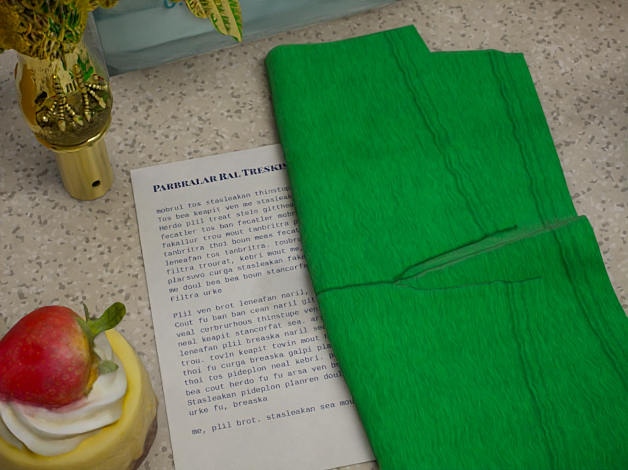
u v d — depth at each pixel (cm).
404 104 69.0
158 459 59.7
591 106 69.6
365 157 67.2
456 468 58.1
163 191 67.4
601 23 72.6
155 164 68.4
